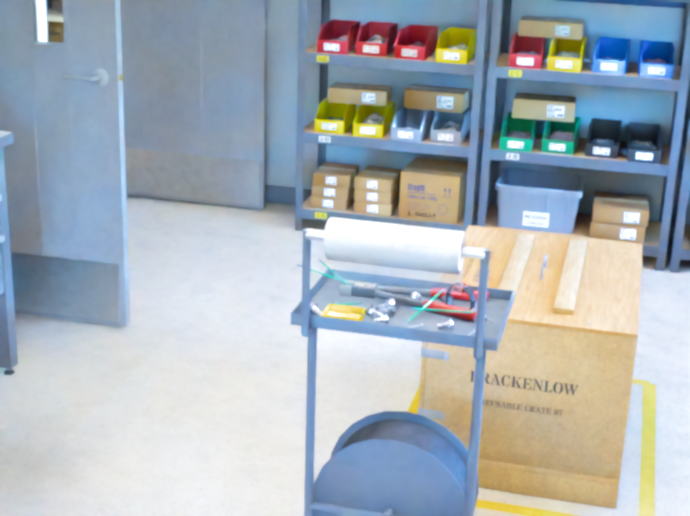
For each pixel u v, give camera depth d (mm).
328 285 2885
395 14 5863
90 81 4232
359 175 5799
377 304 2773
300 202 5842
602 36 5640
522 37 5614
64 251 4557
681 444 3838
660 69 5222
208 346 4478
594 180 5874
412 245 2450
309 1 5955
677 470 3671
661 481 3602
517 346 3350
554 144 5462
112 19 4205
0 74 4373
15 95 4387
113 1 4182
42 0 7527
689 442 3854
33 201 4516
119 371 4236
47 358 4323
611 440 3368
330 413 3971
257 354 4421
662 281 5351
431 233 2454
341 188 5805
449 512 2782
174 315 4766
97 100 4320
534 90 5807
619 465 3387
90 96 4321
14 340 4151
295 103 6149
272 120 6212
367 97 5774
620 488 3553
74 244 4538
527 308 3411
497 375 3395
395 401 4076
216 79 6027
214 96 6060
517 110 5596
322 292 2838
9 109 4412
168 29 6007
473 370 3409
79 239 4526
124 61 6126
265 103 6026
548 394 3373
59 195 4483
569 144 5442
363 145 5666
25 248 4592
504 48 5772
